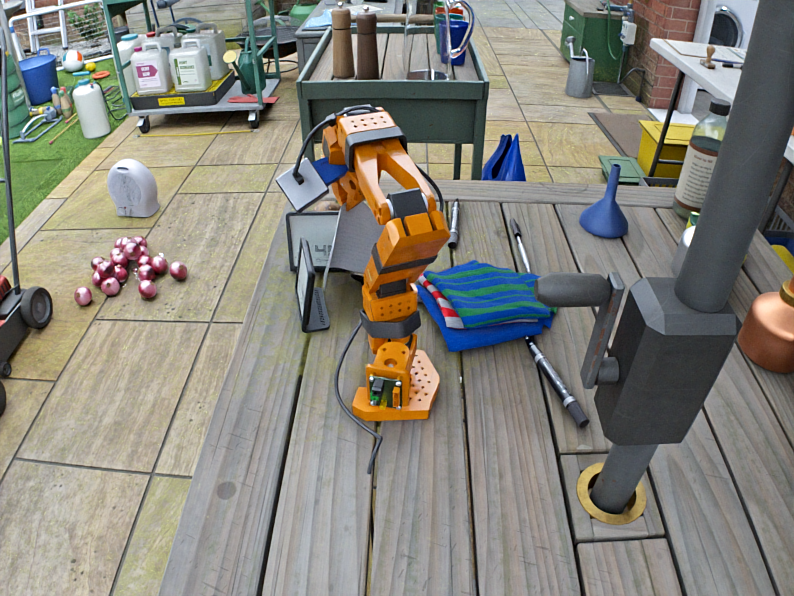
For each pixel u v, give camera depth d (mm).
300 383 668
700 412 597
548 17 5650
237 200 2493
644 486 527
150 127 3257
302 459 563
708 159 842
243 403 621
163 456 1425
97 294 1972
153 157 2901
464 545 487
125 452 1431
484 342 679
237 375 654
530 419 599
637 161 2633
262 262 2113
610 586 448
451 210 944
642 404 394
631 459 460
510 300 714
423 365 643
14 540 1201
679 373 373
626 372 392
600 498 512
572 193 993
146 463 1406
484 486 535
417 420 602
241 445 575
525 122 3193
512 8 5989
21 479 1343
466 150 2876
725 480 524
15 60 3445
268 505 520
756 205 300
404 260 504
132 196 2332
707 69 1705
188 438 1474
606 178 2606
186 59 2930
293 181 578
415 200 479
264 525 503
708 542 473
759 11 250
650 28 3325
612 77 3848
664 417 403
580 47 3730
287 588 456
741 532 477
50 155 3032
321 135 1359
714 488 518
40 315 1810
